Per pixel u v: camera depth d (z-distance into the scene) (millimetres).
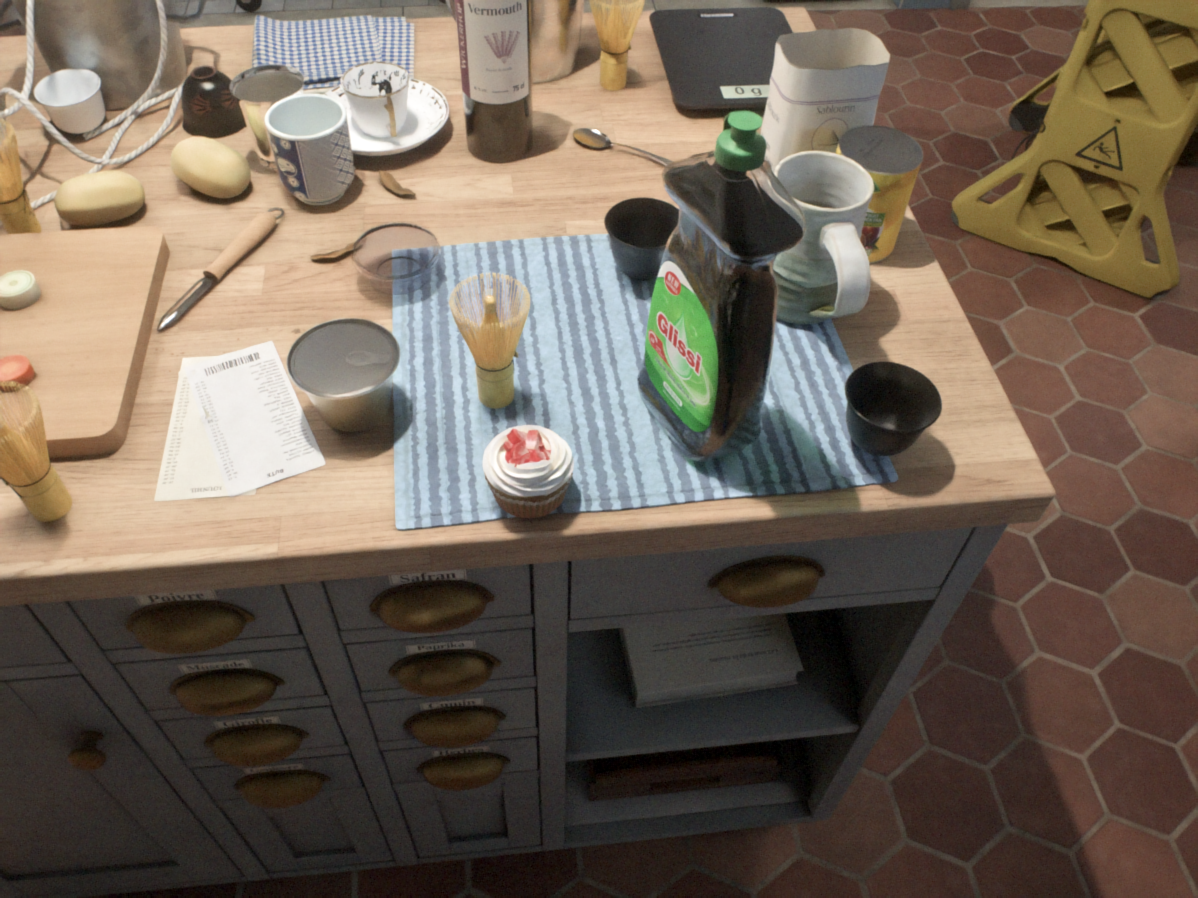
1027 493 774
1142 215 2167
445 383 829
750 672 1165
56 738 970
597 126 1080
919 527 788
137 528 732
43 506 719
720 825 1380
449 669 900
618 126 1081
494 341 761
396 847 1294
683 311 704
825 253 821
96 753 933
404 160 1032
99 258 889
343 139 934
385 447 787
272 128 913
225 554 719
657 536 755
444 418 804
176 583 731
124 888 1306
